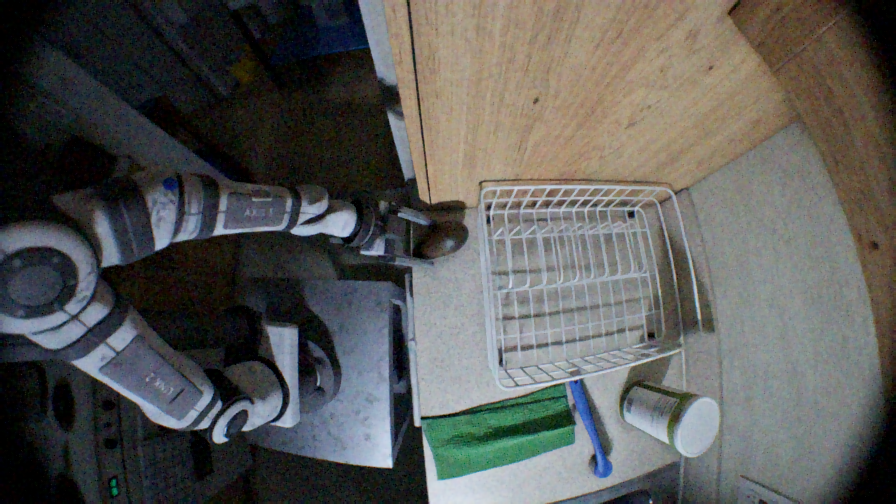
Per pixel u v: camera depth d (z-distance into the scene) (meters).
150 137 0.670
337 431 0.503
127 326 0.116
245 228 0.217
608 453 0.429
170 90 1.491
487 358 0.487
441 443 0.439
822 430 0.166
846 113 0.065
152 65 1.214
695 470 0.369
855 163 0.066
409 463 1.180
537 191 0.498
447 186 0.461
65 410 0.362
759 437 0.263
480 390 0.471
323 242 1.479
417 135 0.320
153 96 1.471
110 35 0.863
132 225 0.106
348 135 1.663
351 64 1.851
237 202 0.195
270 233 1.488
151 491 0.461
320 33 1.668
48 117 0.343
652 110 0.261
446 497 0.410
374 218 0.381
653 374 0.472
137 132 0.608
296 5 1.764
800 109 0.092
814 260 0.216
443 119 0.292
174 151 0.800
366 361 0.548
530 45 0.193
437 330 0.499
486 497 0.410
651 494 0.392
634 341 0.492
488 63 0.215
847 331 0.162
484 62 0.214
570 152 0.365
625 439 0.436
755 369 0.303
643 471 0.412
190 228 0.151
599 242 0.547
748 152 0.317
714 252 0.422
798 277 0.241
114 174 0.594
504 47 0.197
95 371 0.094
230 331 0.327
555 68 0.217
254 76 1.830
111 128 0.503
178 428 0.174
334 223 0.346
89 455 0.345
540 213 0.561
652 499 0.388
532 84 0.240
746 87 0.191
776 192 0.274
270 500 1.061
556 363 0.461
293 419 0.358
